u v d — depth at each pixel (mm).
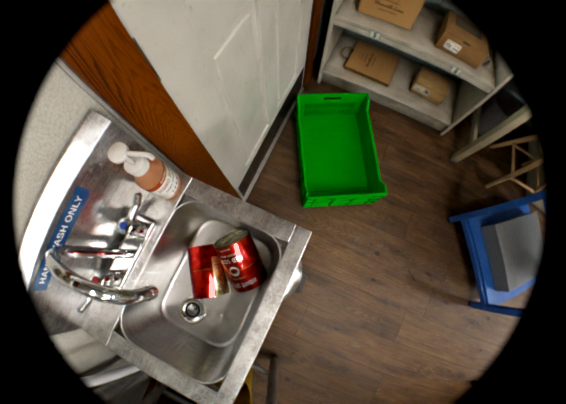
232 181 1013
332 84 1503
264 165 1382
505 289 995
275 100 1089
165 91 392
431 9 1057
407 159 1389
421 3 854
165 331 479
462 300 1201
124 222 372
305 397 1101
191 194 453
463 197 1335
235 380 379
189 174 604
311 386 1114
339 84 1476
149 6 293
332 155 1379
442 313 1188
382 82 1352
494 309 993
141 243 417
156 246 436
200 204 463
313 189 1335
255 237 567
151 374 378
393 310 1197
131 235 394
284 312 1200
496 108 1202
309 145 1394
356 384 1113
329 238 1285
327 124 1429
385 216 1311
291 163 1384
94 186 321
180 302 535
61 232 290
